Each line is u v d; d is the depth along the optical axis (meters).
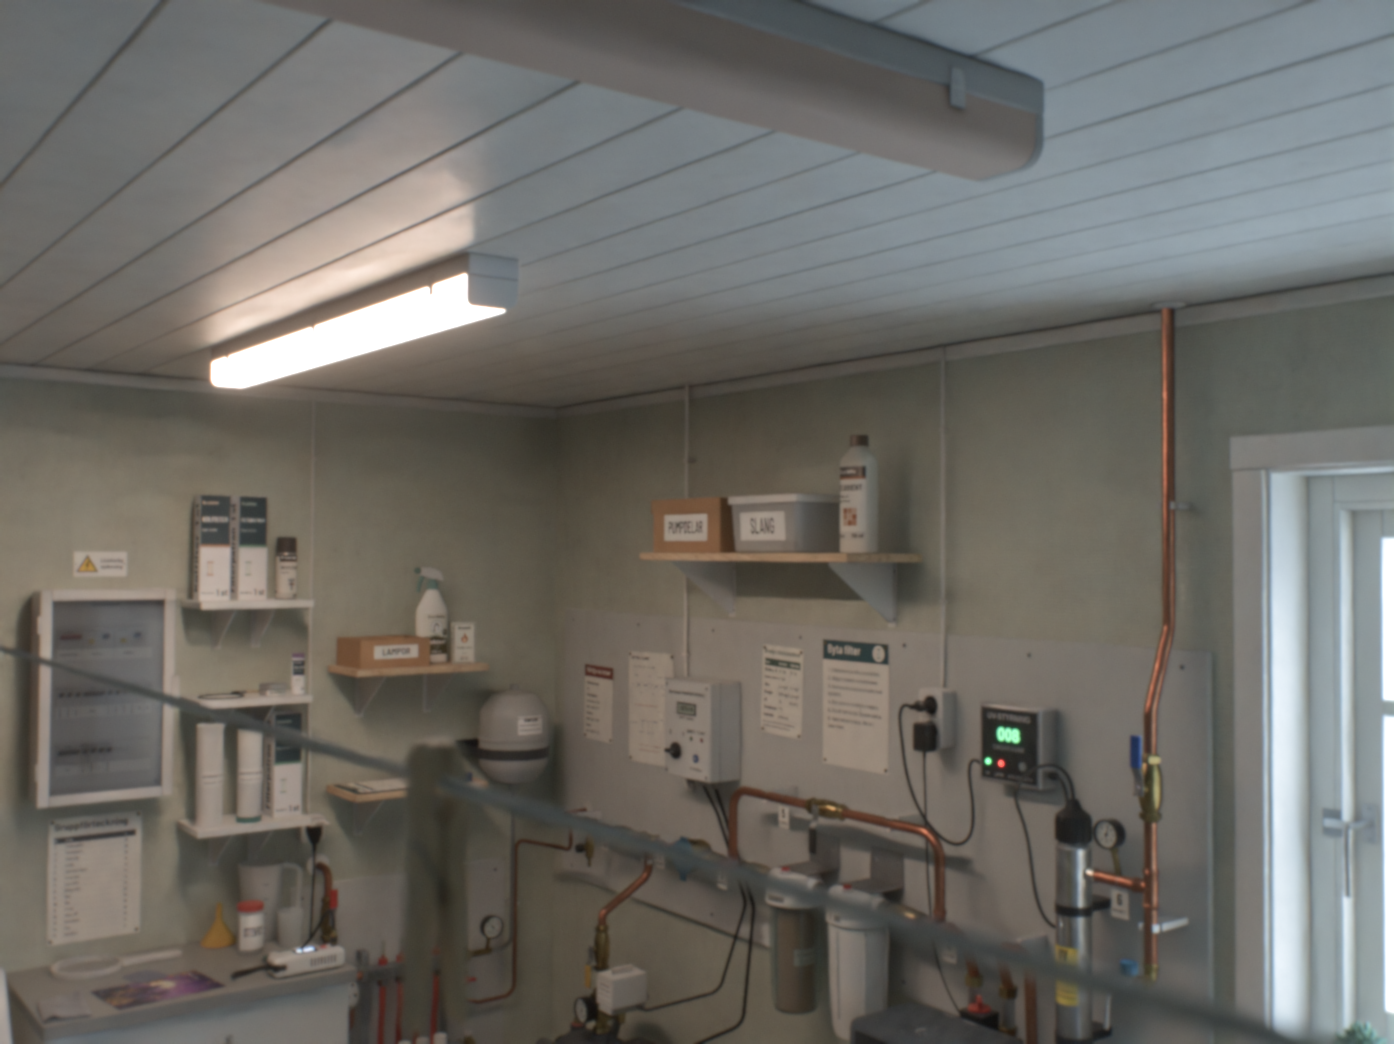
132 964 3.228
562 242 1.922
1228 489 2.315
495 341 2.824
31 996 2.996
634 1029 3.699
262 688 3.407
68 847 3.250
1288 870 2.260
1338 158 1.498
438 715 3.842
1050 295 2.294
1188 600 2.372
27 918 3.197
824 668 3.091
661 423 3.658
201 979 3.119
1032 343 2.641
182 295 2.334
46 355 3.058
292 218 1.793
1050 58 1.202
